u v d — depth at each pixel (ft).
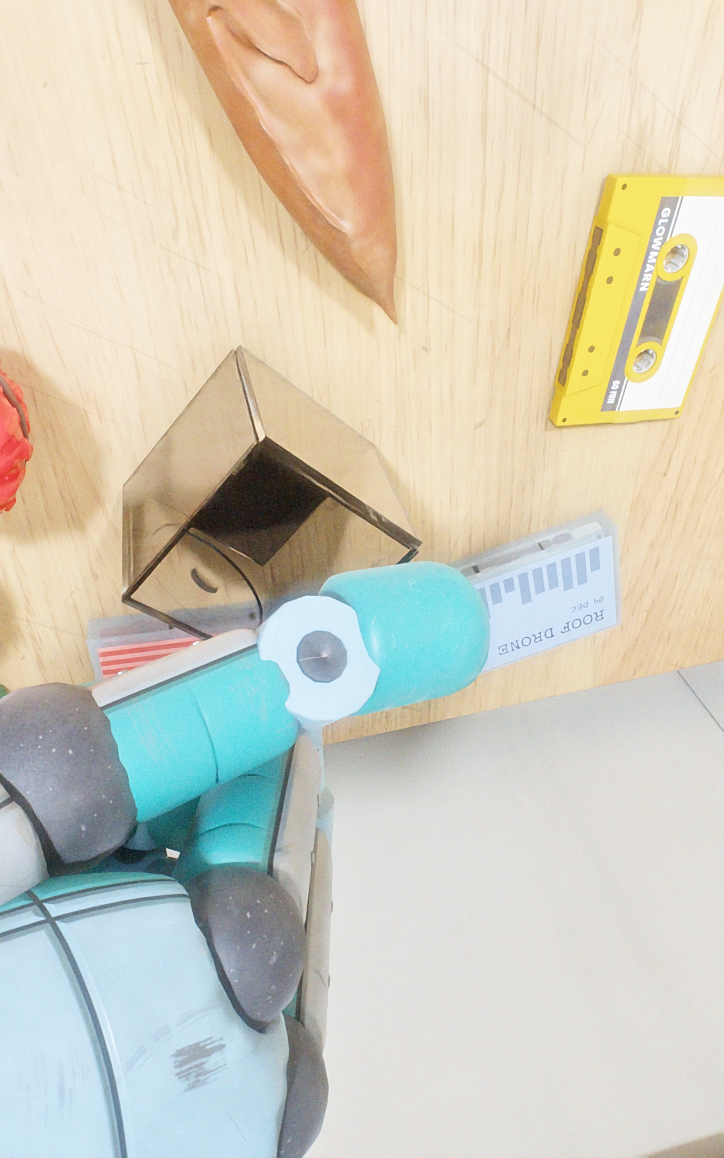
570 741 1.666
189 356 0.990
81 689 0.361
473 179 0.934
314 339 1.012
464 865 1.459
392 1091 1.181
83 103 0.804
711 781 1.570
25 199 0.845
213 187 0.878
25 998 0.268
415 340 1.044
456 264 0.992
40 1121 0.255
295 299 0.975
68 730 0.334
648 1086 1.168
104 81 0.797
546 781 1.592
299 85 0.747
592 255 1.001
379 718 1.509
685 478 1.300
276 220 0.914
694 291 1.055
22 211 0.852
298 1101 0.339
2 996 0.267
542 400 1.145
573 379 1.087
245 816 0.377
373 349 1.039
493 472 1.206
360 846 1.501
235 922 0.315
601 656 1.540
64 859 0.332
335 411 1.083
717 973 1.287
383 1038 1.238
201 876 0.339
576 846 1.477
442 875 1.446
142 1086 0.274
